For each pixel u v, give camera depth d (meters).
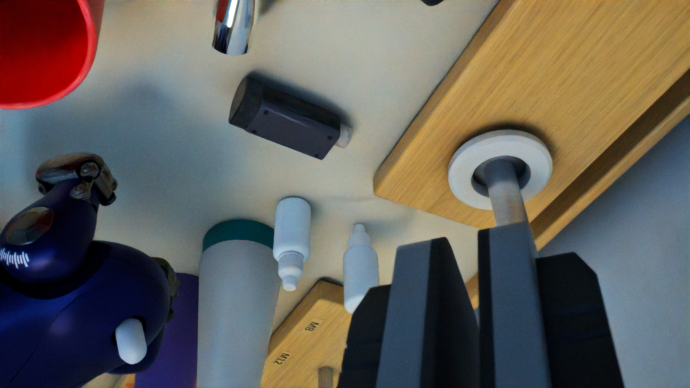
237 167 0.510
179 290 0.596
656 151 0.501
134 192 0.529
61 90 0.335
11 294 0.345
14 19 0.373
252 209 0.545
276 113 0.433
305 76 0.449
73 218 0.351
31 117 0.472
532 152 0.445
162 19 0.416
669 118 0.451
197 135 0.486
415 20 0.419
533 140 0.441
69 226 0.347
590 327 0.074
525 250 0.083
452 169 0.458
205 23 0.419
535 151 0.444
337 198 0.537
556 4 0.384
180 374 0.554
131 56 0.436
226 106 0.467
